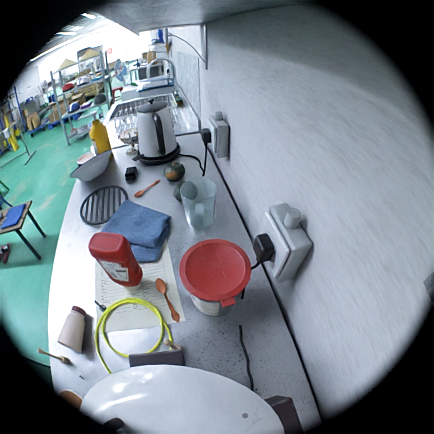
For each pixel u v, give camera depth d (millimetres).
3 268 1320
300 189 319
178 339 392
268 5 192
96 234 374
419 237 117
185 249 553
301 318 365
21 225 1167
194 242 568
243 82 421
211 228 600
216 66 567
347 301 230
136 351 366
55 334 358
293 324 402
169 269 511
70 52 13409
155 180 752
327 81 190
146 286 478
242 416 140
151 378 178
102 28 11689
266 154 410
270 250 337
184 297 462
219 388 173
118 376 179
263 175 447
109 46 14846
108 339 377
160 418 132
